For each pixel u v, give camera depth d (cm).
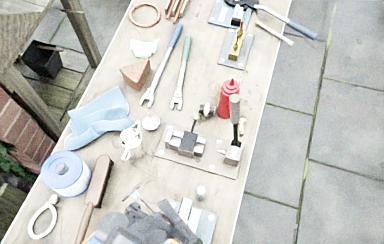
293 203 185.2
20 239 93.5
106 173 96.7
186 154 101.3
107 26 236.4
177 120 110.0
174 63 119.9
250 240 176.4
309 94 215.5
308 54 229.6
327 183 190.6
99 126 104.7
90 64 186.4
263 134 202.9
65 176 90.6
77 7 151.9
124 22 127.4
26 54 171.8
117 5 244.9
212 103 113.0
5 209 150.4
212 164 102.6
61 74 182.9
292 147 199.6
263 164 194.5
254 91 115.4
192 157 102.2
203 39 124.8
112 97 111.9
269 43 124.5
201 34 125.8
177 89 112.8
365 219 182.8
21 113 122.7
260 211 182.9
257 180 190.3
